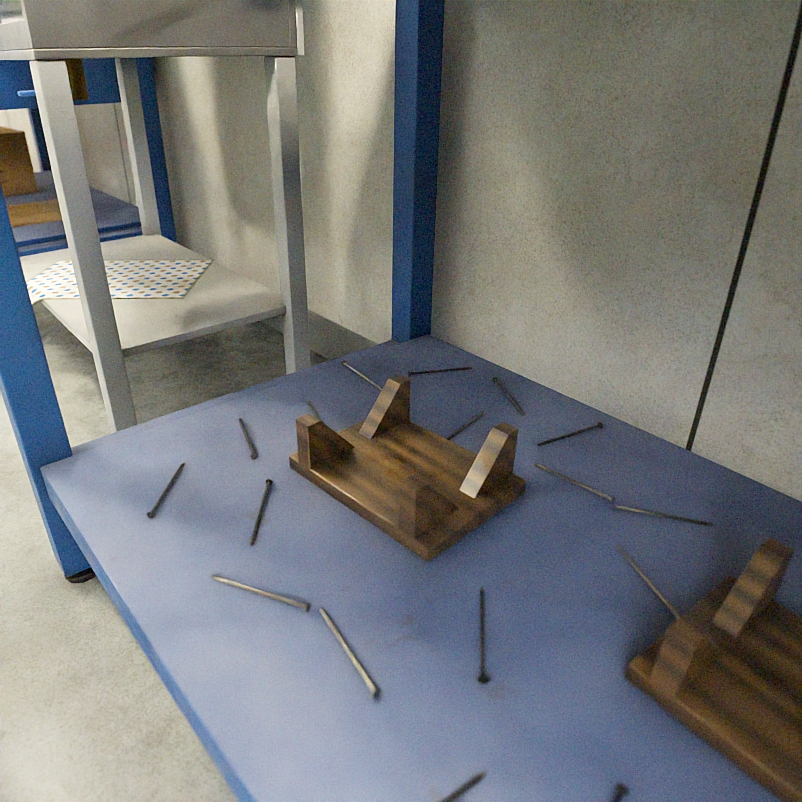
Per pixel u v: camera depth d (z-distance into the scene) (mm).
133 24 801
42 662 728
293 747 444
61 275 1295
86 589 831
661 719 465
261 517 665
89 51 780
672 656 450
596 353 900
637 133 754
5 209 618
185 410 888
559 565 608
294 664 506
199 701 475
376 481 693
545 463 759
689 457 773
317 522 660
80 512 667
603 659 513
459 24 898
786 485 748
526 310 973
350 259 1276
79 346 1509
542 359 979
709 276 743
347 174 1199
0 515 959
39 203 1974
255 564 605
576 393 949
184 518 662
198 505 681
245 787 419
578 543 636
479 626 542
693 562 612
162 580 584
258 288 1235
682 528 656
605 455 775
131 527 648
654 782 423
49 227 1734
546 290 932
